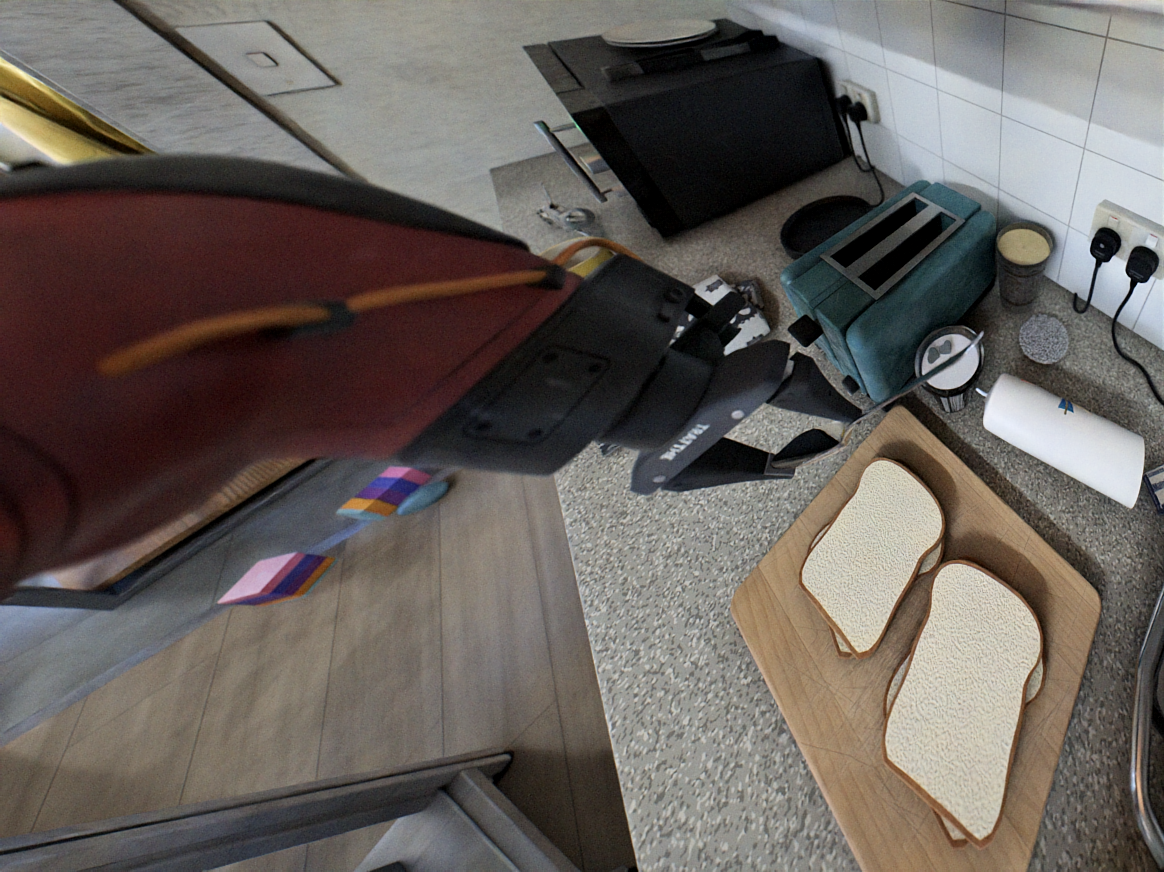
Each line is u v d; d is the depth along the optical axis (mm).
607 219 735
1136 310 565
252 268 113
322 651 815
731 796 267
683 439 210
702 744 283
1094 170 494
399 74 717
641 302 210
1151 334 568
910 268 442
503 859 584
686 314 550
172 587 876
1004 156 597
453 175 813
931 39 581
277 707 757
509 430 154
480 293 154
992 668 291
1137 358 555
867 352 380
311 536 956
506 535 976
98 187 106
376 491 984
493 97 816
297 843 499
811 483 415
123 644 809
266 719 746
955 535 371
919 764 257
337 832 530
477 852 587
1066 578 350
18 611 837
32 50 492
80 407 83
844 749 273
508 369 154
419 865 577
